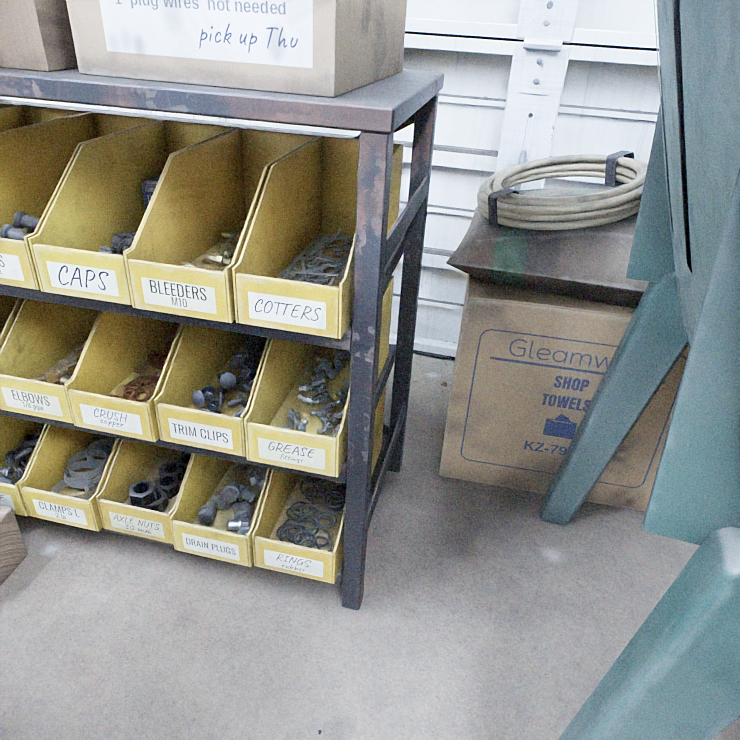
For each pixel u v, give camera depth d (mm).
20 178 699
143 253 592
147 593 785
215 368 798
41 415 713
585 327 825
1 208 680
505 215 796
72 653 710
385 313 794
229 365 827
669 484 345
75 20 511
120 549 844
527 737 655
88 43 518
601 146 1092
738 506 337
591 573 850
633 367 761
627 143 1079
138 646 722
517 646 747
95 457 908
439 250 1260
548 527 921
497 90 1090
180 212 648
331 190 773
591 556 877
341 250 714
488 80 1086
